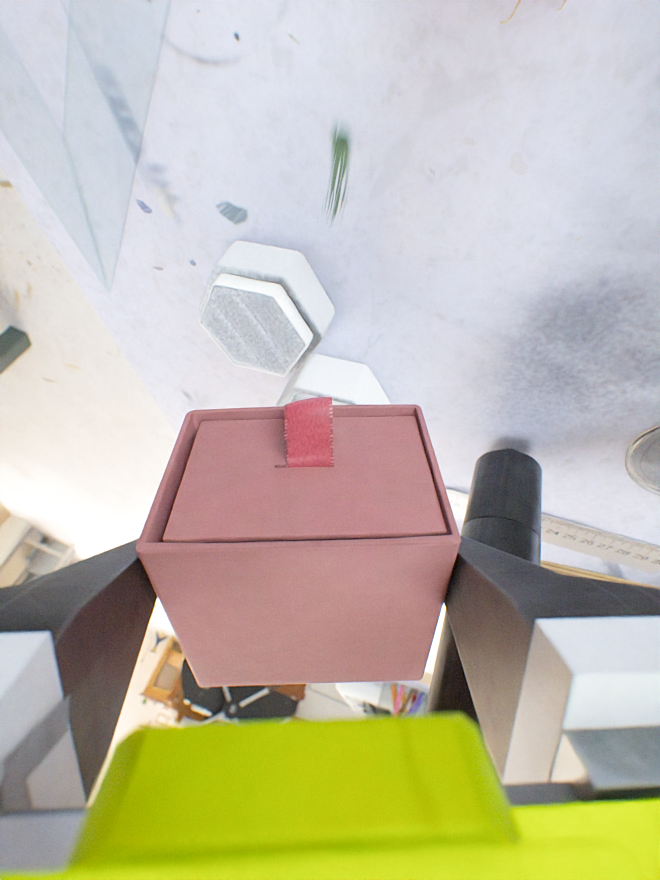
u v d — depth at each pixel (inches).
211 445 5.17
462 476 10.31
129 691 288.59
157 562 4.06
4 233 51.58
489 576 3.66
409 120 5.28
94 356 65.46
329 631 4.93
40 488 126.47
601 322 6.43
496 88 4.80
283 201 6.55
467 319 7.09
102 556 4.10
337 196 6.23
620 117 4.66
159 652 303.89
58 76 6.19
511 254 6.10
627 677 2.49
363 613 4.71
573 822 2.17
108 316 9.91
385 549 4.03
